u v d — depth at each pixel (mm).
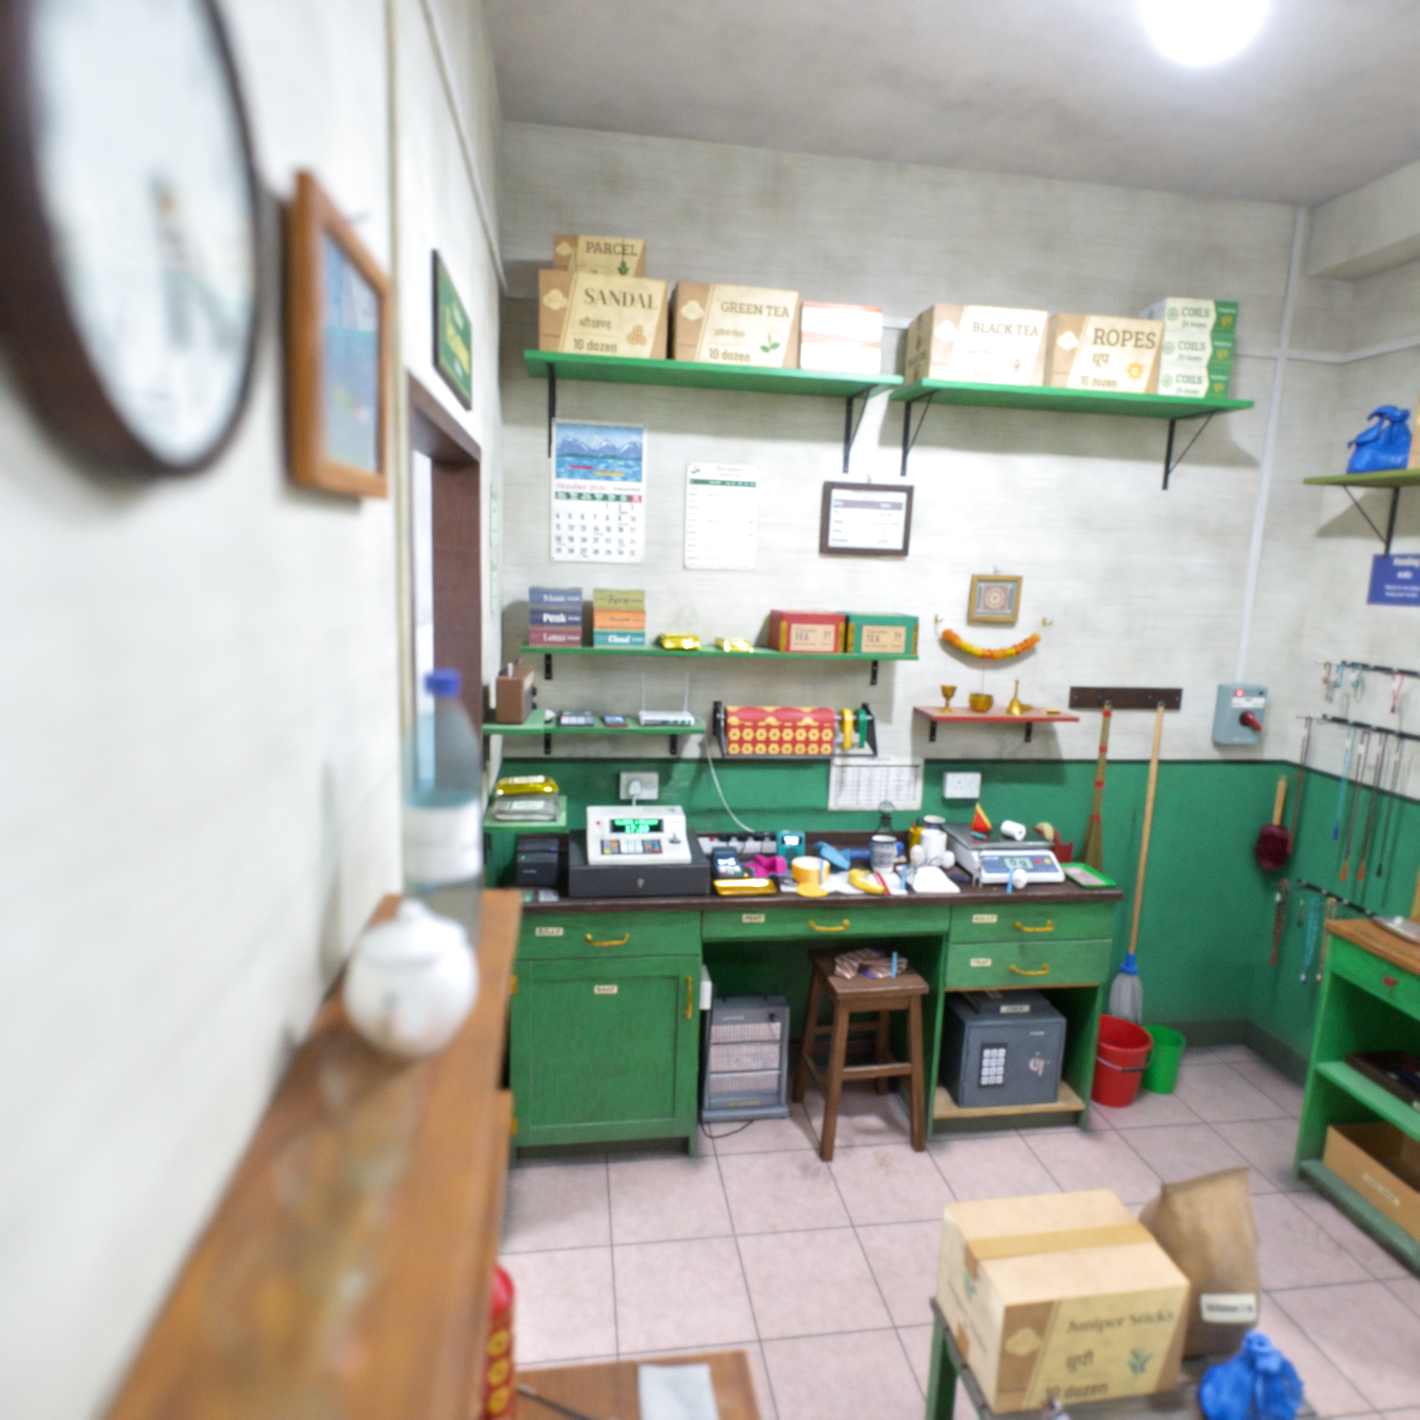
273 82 659
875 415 2984
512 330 2774
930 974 2930
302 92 728
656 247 2796
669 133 2718
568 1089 2717
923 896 2750
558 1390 1226
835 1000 2840
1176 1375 1635
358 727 947
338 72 837
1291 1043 3387
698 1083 3219
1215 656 3317
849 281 2899
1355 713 3128
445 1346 471
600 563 2932
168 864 502
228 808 589
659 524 2939
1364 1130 2805
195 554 532
